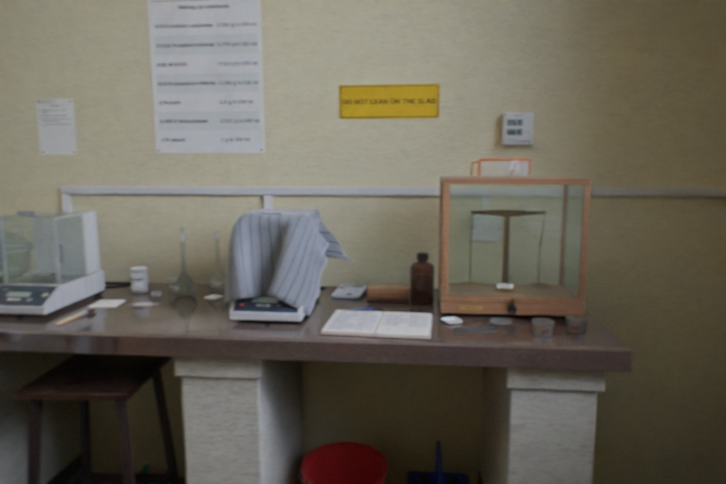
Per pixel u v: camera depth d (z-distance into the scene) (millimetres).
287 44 1961
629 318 1981
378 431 2134
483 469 2013
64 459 2139
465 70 1915
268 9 1950
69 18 2023
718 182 1887
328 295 1923
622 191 1906
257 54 1974
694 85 1851
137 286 1945
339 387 2124
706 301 1947
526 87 1903
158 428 2224
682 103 1862
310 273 1622
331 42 1945
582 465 1484
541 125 1916
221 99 2009
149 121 2049
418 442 2125
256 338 1474
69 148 2091
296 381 2033
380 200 2007
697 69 1843
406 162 1979
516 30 1881
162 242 2111
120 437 1630
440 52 1915
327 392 2132
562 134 1914
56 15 2026
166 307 1771
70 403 2172
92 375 1725
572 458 1484
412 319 1596
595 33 1858
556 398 1465
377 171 1994
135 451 2248
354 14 1924
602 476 2073
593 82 1880
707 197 1897
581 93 1889
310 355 1462
